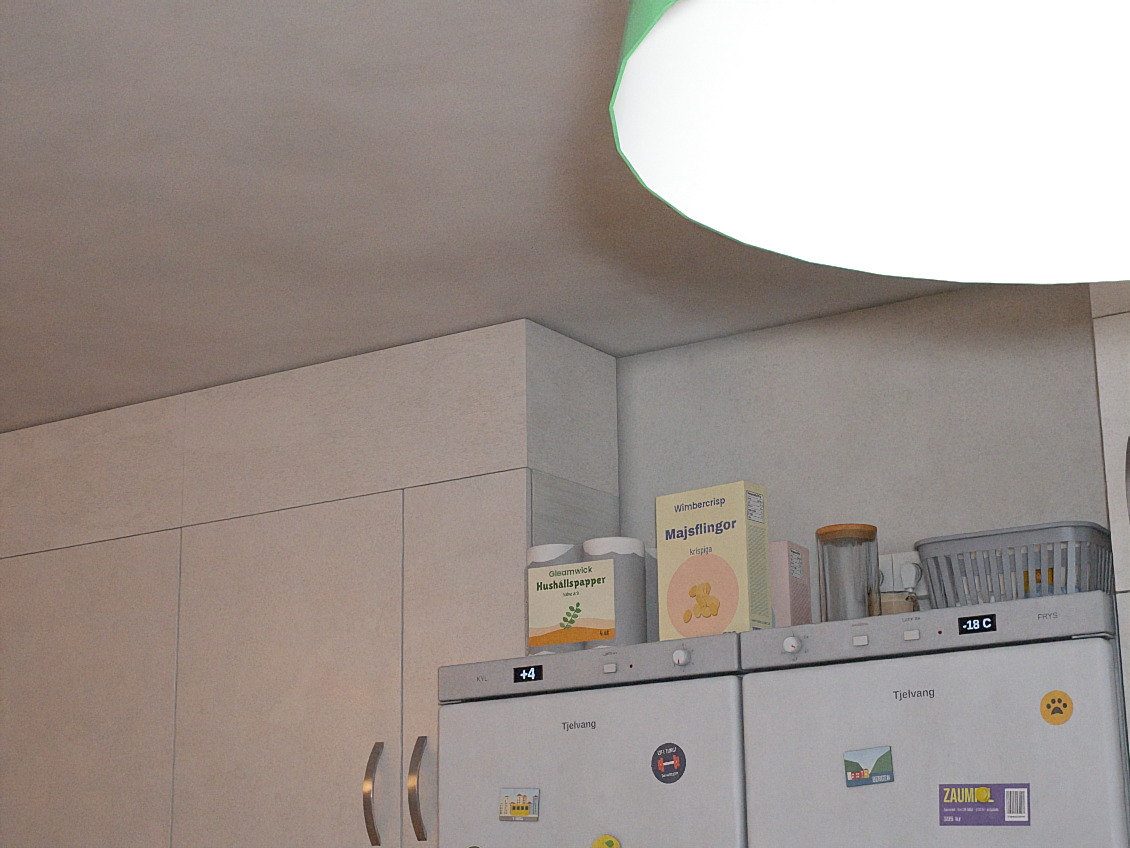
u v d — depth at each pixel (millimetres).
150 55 2893
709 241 3662
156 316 4022
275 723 4203
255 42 2858
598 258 3739
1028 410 3815
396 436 4185
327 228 3568
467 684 3584
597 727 3414
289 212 3491
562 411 4128
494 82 2999
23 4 2737
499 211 3503
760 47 735
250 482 4380
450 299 3951
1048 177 786
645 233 3618
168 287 3856
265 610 4281
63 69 2933
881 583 3862
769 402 4122
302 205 3461
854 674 3179
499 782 3499
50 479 4723
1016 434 3818
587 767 3409
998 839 3000
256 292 3892
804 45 748
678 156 699
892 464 3945
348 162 3282
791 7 739
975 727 3054
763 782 3227
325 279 3827
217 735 4283
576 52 2906
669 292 3932
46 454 4748
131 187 3370
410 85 3004
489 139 3202
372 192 3409
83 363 4318
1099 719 2954
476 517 4030
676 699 3343
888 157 773
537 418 4048
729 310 4044
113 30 2815
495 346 4093
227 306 3970
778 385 4118
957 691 3081
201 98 3036
